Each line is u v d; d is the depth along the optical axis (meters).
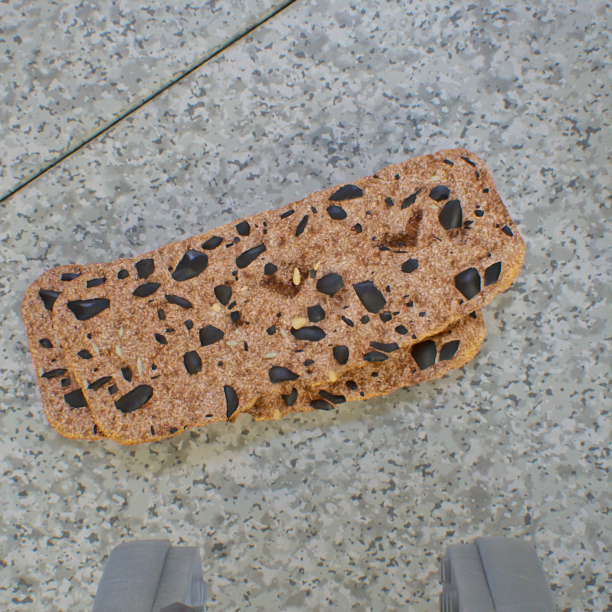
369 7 0.293
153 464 0.289
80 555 0.288
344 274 0.275
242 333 0.276
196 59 0.294
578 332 0.287
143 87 0.294
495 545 0.150
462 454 0.287
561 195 0.289
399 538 0.286
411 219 0.276
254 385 0.275
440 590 0.285
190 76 0.295
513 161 0.290
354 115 0.292
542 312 0.288
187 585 0.143
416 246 0.274
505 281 0.273
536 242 0.289
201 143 0.293
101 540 0.288
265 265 0.276
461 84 0.292
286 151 0.292
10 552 0.289
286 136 0.292
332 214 0.276
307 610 0.286
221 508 0.288
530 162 0.290
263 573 0.287
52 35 0.295
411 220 0.276
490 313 0.288
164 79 0.294
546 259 0.289
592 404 0.286
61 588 0.288
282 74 0.293
